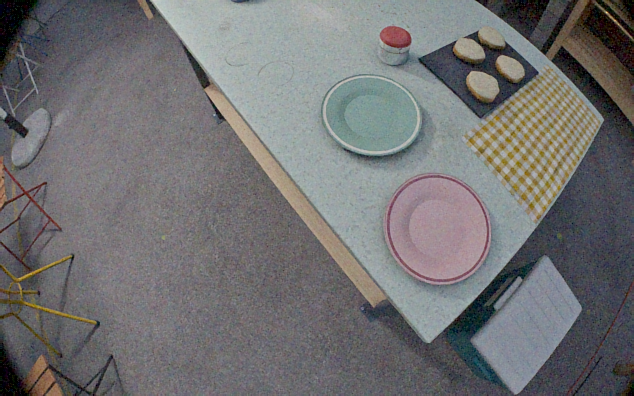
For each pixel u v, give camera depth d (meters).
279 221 1.262
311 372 1.060
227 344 1.096
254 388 1.037
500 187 0.479
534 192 0.474
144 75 1.587
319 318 1.131
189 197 1.305
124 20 1.854
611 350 0.979
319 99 0.541
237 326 1.121
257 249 1.224
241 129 1.133
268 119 0.529
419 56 0.579
